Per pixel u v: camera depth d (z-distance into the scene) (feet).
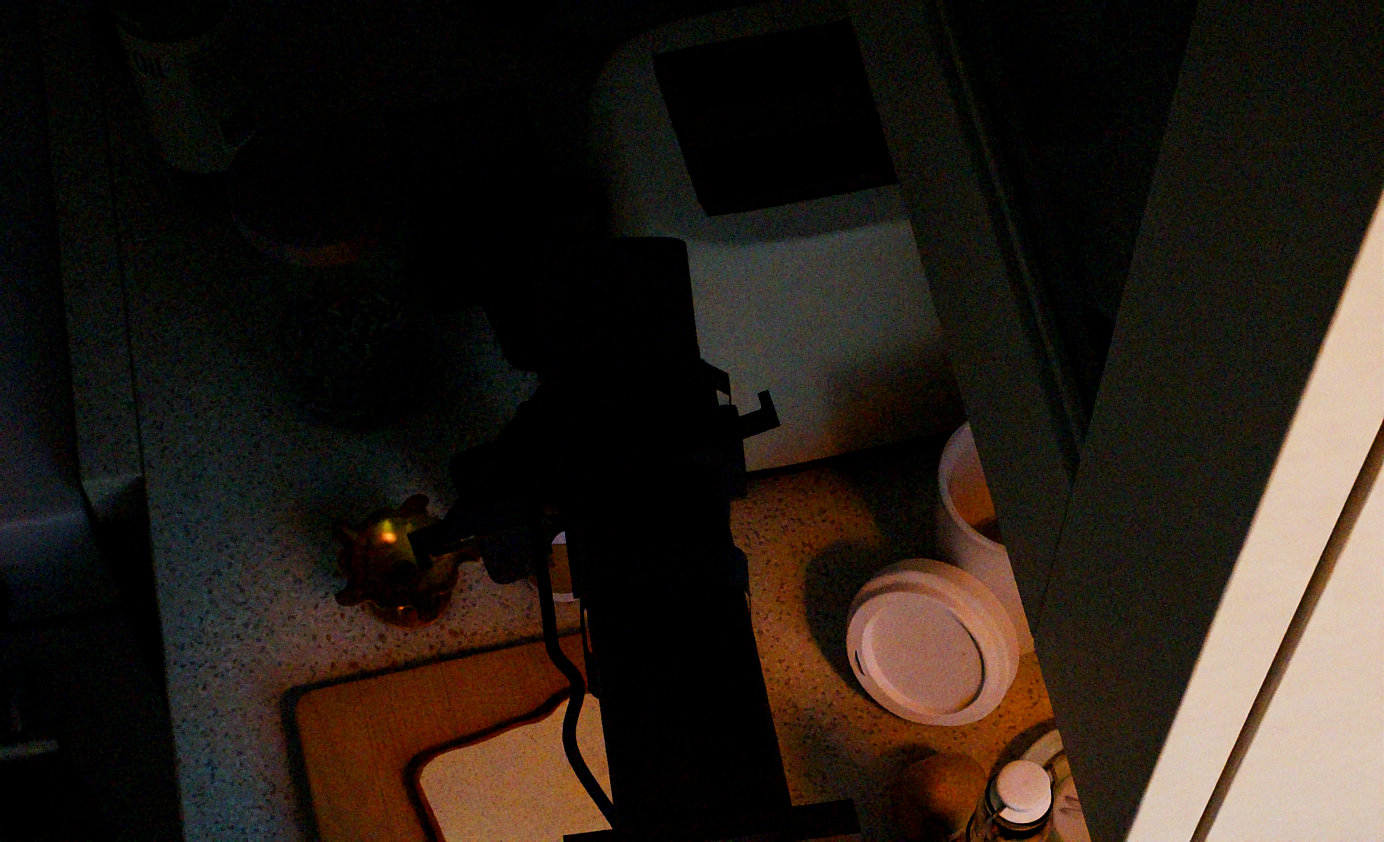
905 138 1.971
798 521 3.956
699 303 3.504
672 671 2.286
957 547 3.592
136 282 4.037
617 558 2.400
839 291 3.552
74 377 3.939
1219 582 1.344
